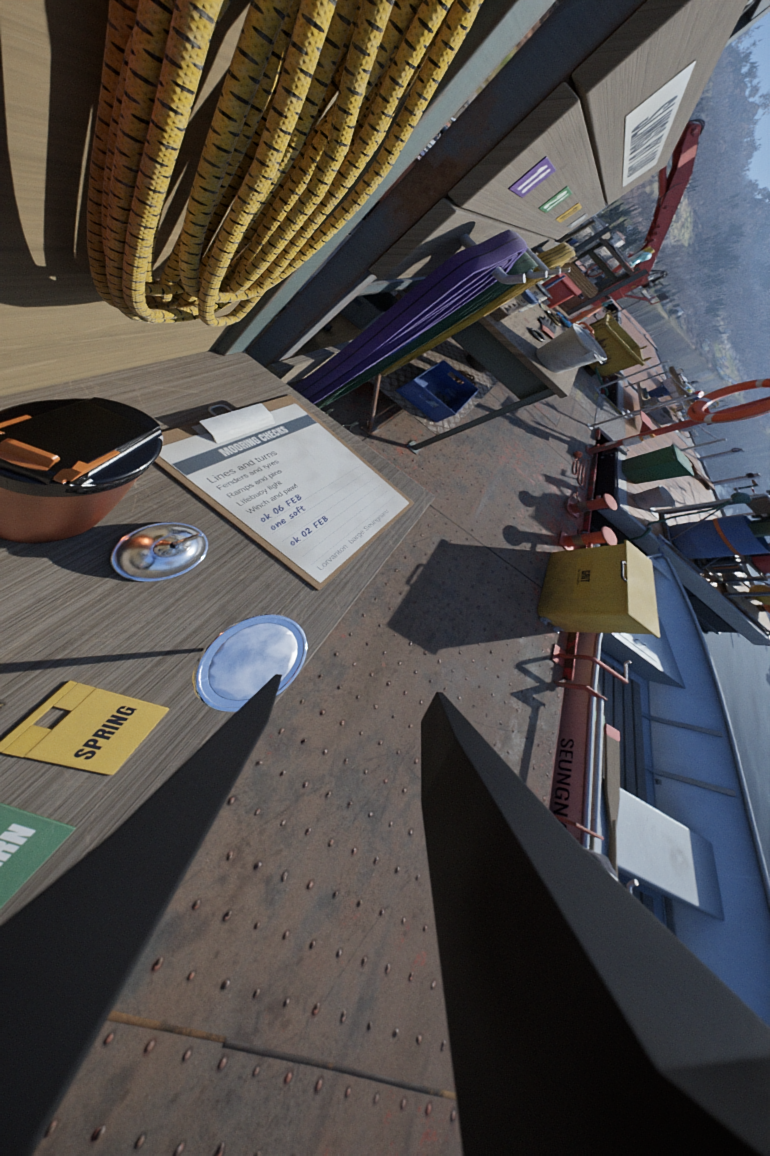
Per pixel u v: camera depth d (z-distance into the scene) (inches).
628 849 66.80
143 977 25.05
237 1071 25.30
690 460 267.91
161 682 12.37
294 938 30.09
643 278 391.84
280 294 17.55
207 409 18.91
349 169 8.33
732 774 90.17
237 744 2.24
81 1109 21.57
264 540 16.93
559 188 21.08
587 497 114.87
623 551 73.04
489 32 9.49
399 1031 30.87
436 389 78.51
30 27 5.40
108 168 6.37
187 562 13.86
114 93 5.72
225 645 10.33
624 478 148.86
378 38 5.67
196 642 13.52
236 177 8.62
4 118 6.22
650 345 644.42
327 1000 29.41
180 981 25.83
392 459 69.08
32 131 6.61
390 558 56.49
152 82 5.04
